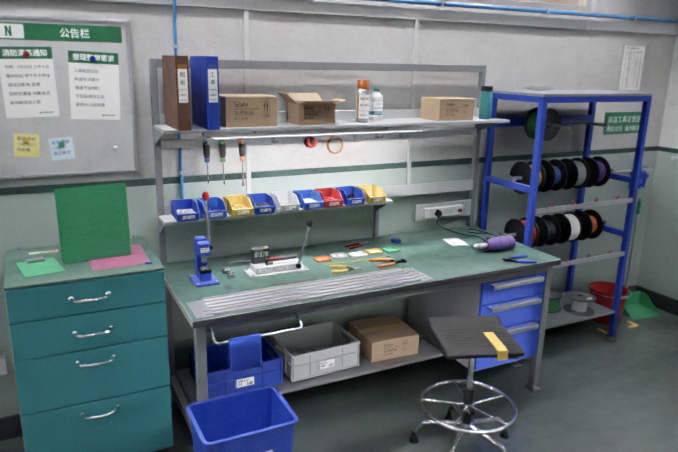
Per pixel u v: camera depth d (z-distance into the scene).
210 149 3.047
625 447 2.975
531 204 3.492
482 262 3.178
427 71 3.508
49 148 2.703
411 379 3.572
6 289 2.296
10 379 2.883
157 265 2.575
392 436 3.023
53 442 2.520
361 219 3.551
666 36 4.332
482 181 3.893
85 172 2.791
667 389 3.521
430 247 3.418
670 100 4.459
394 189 3.531
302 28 3.109
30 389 2.426
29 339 2.378
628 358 3.886
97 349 2.508
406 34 3.388
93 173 2.808
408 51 3.420
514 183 3.599
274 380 3.038
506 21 3.653
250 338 2.474
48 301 2.375
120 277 2.479
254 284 2.799
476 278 3.021
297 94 3.138
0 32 2.515
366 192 3.299
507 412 3.253
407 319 3.786
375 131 3.129
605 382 3.584
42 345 2.405
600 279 4.656
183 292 2.685
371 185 3.436
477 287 3.142
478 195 3.906
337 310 3.630
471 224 3.860
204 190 3.085
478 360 3.216
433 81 3.543
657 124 4.518
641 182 4.416
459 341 2.720
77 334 2.432
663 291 4.660
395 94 3.450
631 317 4.516
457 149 3.741
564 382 3.574
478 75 3.677
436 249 3.384
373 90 3.212
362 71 3.321
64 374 2.472
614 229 4.021
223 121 2.798
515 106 3.865
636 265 4.813
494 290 3.097
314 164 3.327
